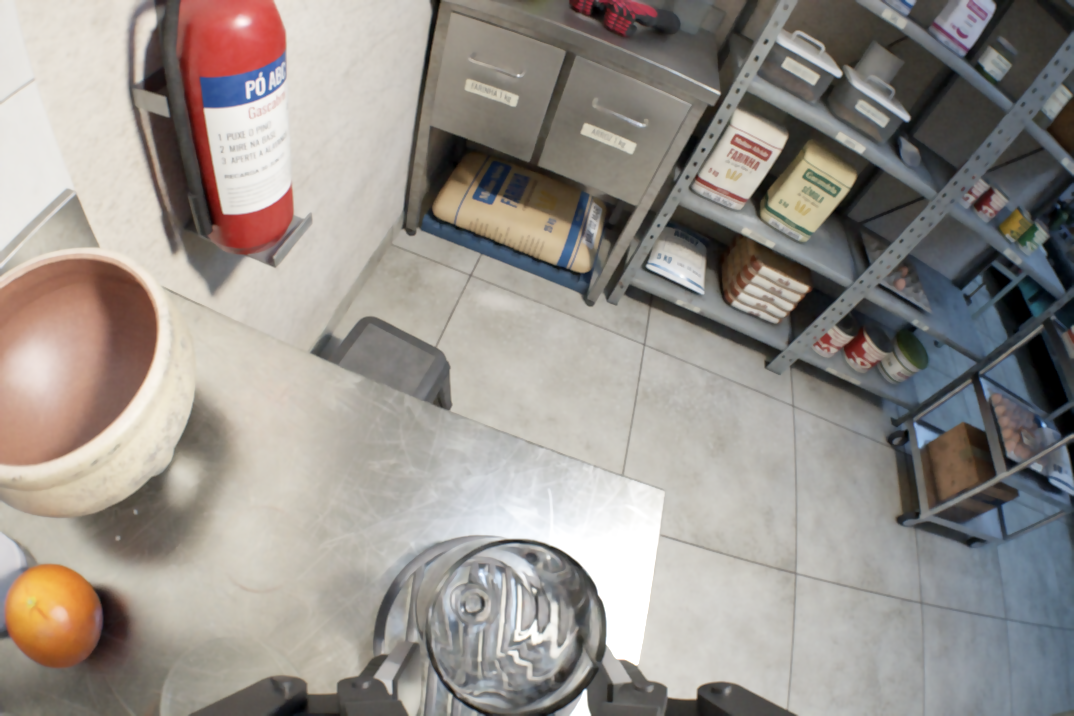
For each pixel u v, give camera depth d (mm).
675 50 1234
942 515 1578
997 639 1482
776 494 1614
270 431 429
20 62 276
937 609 1503
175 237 624
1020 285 2941
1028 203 1499
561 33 1127
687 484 1544
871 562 1554
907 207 1718
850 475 1756
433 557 396
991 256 1702
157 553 337
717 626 1297
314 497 409
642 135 1295
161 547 341
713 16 1427
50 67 316
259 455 413
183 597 326
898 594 1503
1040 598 1666
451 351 1581
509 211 1761
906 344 1836
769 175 1772
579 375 1668
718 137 1409
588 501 482
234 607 337
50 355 339
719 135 1406
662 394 1720
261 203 584
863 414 1972
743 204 1510
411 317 1609
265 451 417
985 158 1084
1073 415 2762
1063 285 2535
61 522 315
